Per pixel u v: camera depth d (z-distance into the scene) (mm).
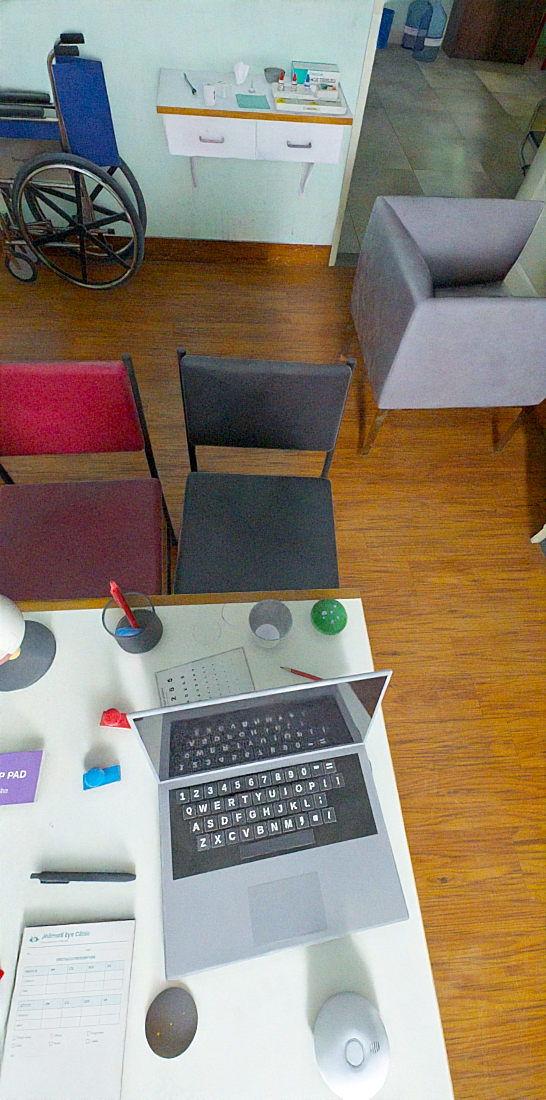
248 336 2379
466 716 1488
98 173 2018
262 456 1980
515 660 1595
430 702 1501
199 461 1941
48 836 639
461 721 1479
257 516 1230
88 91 1858
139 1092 526
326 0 1828
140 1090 527
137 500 1228
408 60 4720
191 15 1841
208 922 593
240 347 2332
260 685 759
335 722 629
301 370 1008
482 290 1858
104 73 1975
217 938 586
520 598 1718
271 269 2696
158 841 644
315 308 2539
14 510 1186
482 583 1739
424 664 1563
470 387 1693
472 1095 1065
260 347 2343
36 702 723
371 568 1737
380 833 654
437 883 1263
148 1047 545
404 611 1657
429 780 1386
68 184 2087
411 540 1815
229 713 550
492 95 4378
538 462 2072
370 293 1757
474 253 1784
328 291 2627
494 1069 1090
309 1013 570
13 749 689
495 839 1324
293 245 2628
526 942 1214
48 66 1744
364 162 3473
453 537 1836
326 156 1965
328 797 671
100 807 659
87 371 962
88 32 1862
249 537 1195
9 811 651
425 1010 579
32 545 1139
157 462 1922
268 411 1090
